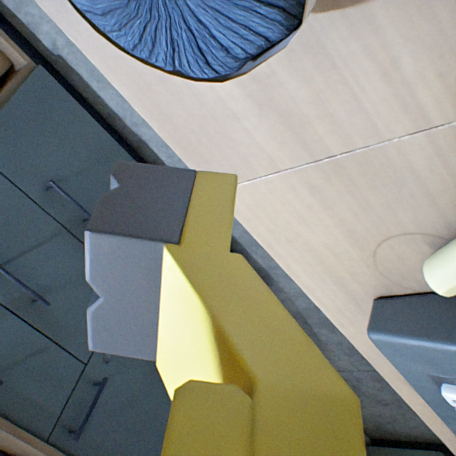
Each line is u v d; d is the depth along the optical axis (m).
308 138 0.318
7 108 1.468
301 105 0.301
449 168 0.302
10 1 1.537
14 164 1.457
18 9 1.550
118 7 0.208
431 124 0.284
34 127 1.516
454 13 0.238
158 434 1.649
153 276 0.061
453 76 0.260
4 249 1.401
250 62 0.240
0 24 1.571
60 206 1.535
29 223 1.461
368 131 0.300
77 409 1.474
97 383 1.508
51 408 1.423
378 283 0.401
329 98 0.292
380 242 0.366
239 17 0.198
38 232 1.475
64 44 1.595
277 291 2.239
